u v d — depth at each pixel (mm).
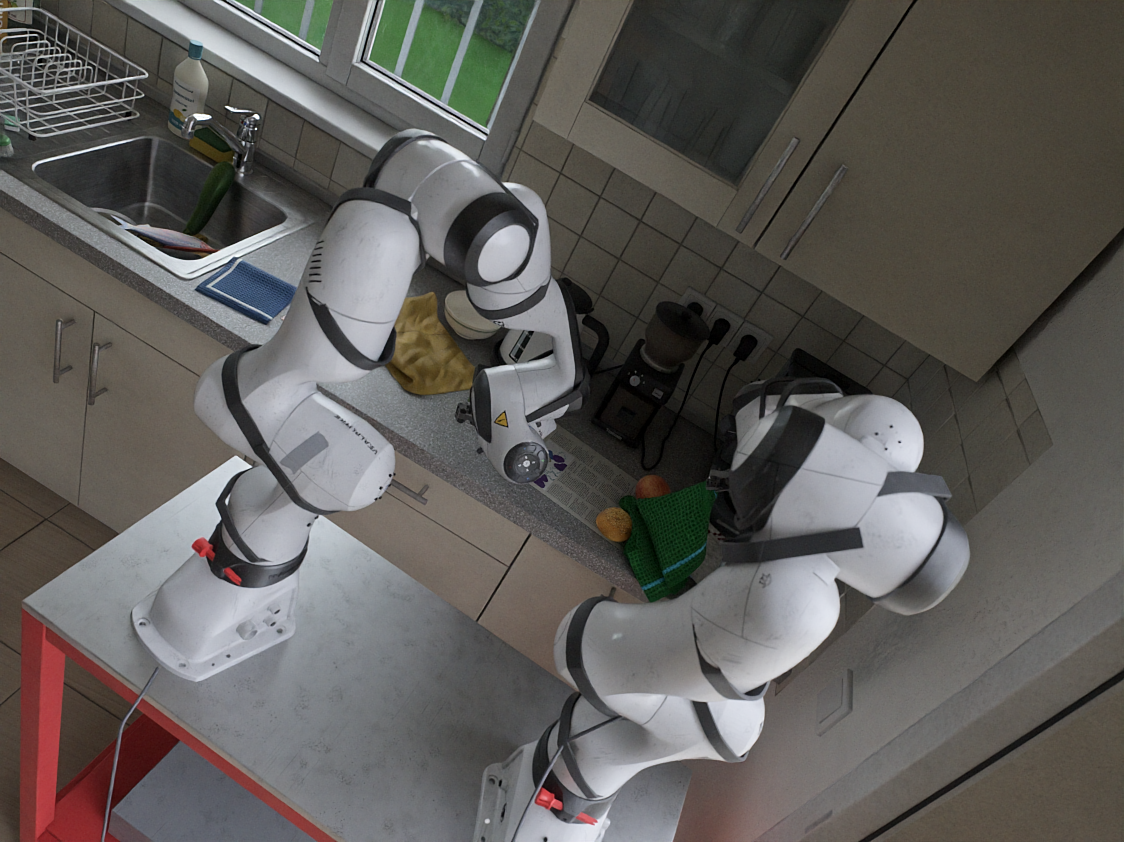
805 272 1302
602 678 828
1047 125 1094
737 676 701
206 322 1439
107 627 1001
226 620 1000
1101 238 1139
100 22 1898
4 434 1885
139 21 1831
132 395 1663
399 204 808
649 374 1605
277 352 847
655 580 1399
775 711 1361
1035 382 1161
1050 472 997
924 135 1150
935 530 647
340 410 916
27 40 1759
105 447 1779
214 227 1884
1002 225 1173
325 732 1021
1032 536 957
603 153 1316
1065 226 1146
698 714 831
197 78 1766
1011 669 857
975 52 1081
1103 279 1141
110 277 1519
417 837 973
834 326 1676
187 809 1417
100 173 1720
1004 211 1163
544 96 1302
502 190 829
